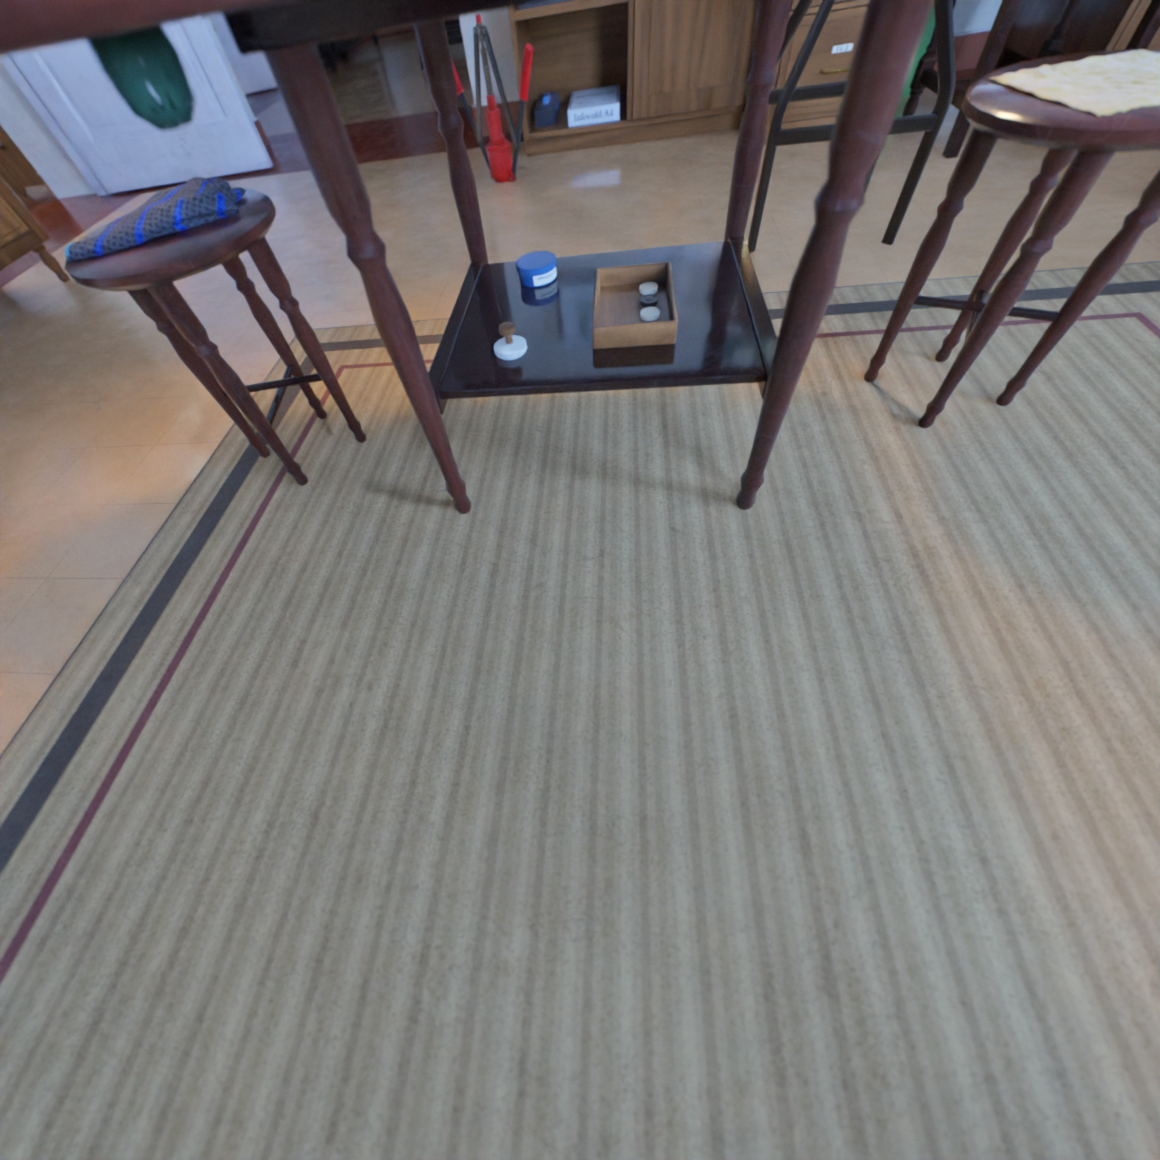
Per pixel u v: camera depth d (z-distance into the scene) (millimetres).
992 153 1572
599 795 617
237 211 732
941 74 1071
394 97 3190
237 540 966
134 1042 532
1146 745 574
